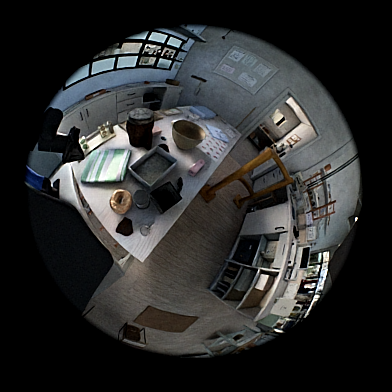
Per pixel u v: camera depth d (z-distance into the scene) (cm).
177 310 61.1
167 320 44.8
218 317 64.8
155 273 80.2
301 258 44.3
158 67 62.3
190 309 66.9
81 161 24.1
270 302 23.7
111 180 28.9
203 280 95.8
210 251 116.7
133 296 52.8
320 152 59.3
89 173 25.1
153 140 45.0
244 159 244.0
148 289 66.5
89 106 34.2
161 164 40.4
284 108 167.7
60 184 17.0
